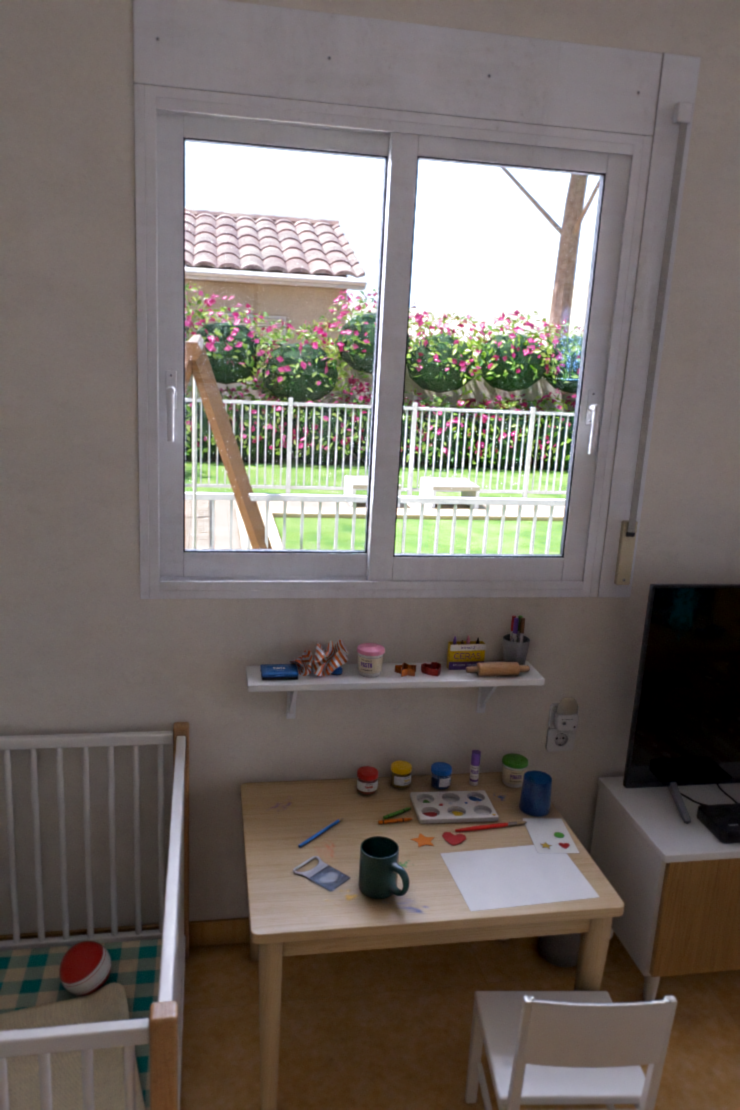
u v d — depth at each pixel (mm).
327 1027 2151
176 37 1853
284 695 2277
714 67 2072
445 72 1965
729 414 2303
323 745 2333
